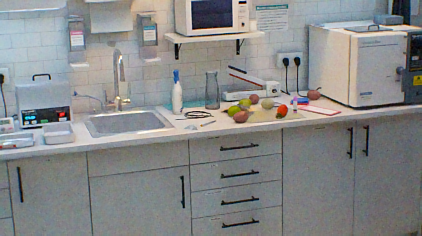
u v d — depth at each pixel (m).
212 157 3.344
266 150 3.426
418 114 3.654
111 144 3.127
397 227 3.796
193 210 3.382
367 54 3.477
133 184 3.251
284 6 3.880
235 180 3.413
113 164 3.196
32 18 3.476
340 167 3.585
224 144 3.346
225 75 3.875
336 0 3.974
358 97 3.523
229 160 3.376
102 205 3.229
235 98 3.824
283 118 3.428
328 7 3.969
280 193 3.512
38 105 3.350
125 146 3.192
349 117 3.481
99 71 3.648
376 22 3.829
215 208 3.417
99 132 3.607
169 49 3.737
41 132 3.308
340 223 3.672
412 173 3.737
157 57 3.654
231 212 3.451
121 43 3.647
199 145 3.307
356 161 3.606
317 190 3.576
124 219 3.281
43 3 3.163
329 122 3.452
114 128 3.628
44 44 3.525
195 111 3.618
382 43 3.488
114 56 3.559
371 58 3.490
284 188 3.512
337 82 3.675
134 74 3.711
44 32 3.511
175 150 3.275
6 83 3.475
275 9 3.868
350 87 3.545
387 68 3.533
